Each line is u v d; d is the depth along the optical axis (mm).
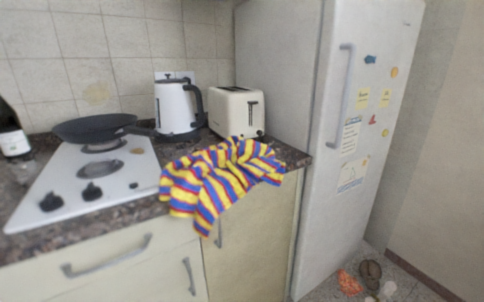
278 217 725
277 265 832
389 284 950
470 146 861
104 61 760
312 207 758
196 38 914
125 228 434
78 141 573
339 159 753
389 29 667
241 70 980
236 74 1030
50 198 375
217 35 960
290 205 741
